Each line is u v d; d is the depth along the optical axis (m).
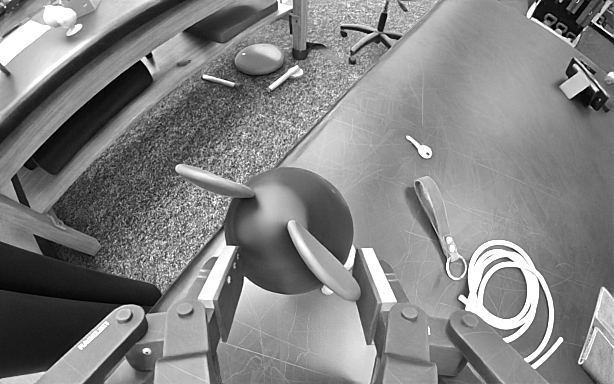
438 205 0.298
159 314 0.071
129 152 1.255
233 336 0.254
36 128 0.543
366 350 0.249
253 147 1.270
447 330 0.064
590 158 0.378
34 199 0.769
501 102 0.424
